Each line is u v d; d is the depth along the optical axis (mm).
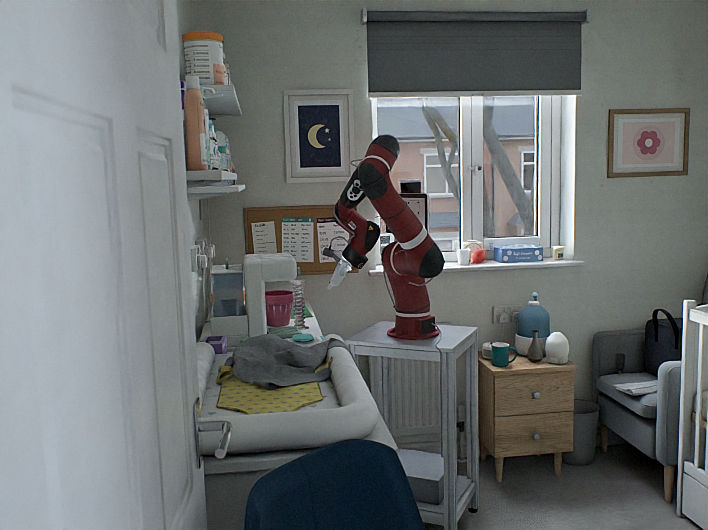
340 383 1606
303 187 3203
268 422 1349
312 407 1539
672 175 3424
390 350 2591
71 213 530
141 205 803
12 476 393
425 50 3181
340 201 2629
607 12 3293
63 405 494
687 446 2771
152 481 771
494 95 3240
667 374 2822
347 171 3212
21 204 423
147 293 817
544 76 3272
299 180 3179
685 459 2777
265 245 3199
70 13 539
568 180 3442
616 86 3346
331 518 1144
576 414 3273
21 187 449
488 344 3247
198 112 1308
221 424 1124
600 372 3410
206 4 3045
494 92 3238
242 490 1349
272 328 2412
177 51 1093
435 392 3343
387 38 3153
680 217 3477
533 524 2788
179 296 1036
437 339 2630
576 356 3496
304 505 1103
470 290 3376
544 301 3436
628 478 3178
